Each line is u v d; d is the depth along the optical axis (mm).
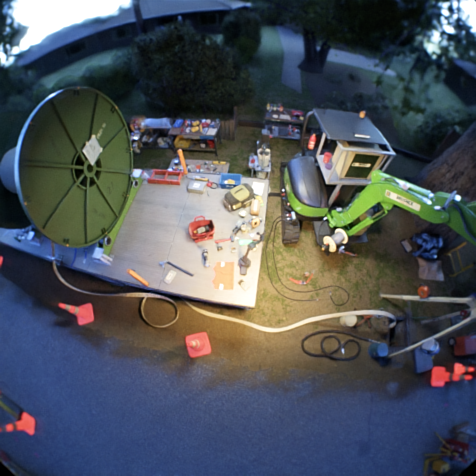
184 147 5796
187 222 3613
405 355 3136
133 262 3252
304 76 9141
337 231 3758
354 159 3017
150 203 3839
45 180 1933
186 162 4622
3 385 2597
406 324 3431
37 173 1796
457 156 3217
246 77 6118
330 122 2896
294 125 6313
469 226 1595
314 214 3915
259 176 5289
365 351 3286
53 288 3933
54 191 2104
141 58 5564
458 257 3724
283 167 5268
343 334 3491
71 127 2142
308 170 3736
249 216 3652
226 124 5690
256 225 3506
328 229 4008
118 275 3137
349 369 3149
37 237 3431
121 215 3565
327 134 2735
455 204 1662
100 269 3184
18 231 3604
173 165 4589
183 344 3491
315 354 3308
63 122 1947
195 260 3267
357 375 3075
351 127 2856
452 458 1618
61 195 2232
